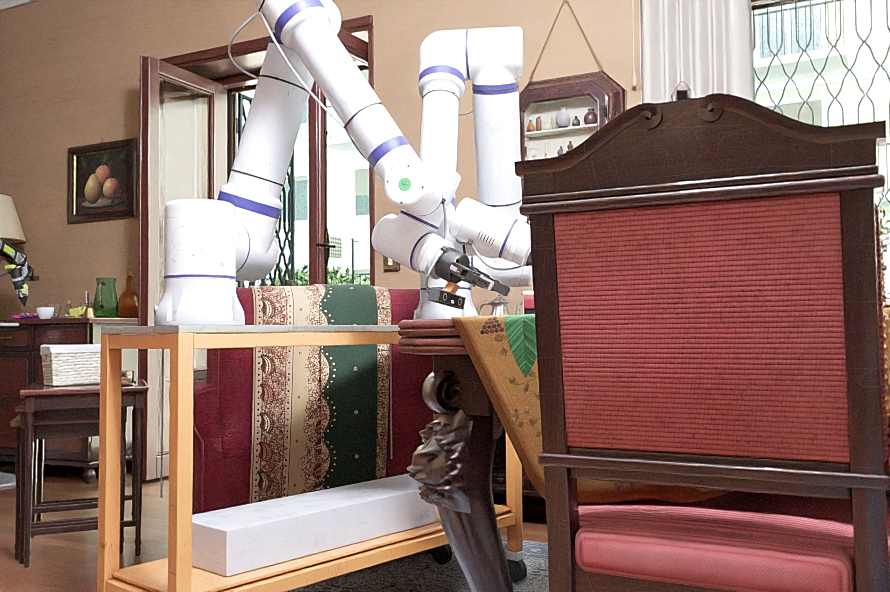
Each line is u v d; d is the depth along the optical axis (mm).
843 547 1081
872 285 993
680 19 3334
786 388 1048
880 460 1004
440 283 2518
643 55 3400
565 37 3698
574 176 1147
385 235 1998
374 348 2717
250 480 2566
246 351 2600
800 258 1028
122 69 4959
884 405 1025
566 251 1163
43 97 5268
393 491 2302
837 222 1007
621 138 1114
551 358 1182
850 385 1012
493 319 1373
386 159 1842
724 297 1070
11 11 5437
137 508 2928
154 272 4372
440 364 1503
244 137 2079
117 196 4930
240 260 2008
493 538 1493
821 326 1024
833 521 1151
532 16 3774
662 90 3459
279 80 2054
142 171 4377
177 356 1728
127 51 4945
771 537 1105
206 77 4923
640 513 1225
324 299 2685
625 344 1134
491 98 2334
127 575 1891
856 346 1006
